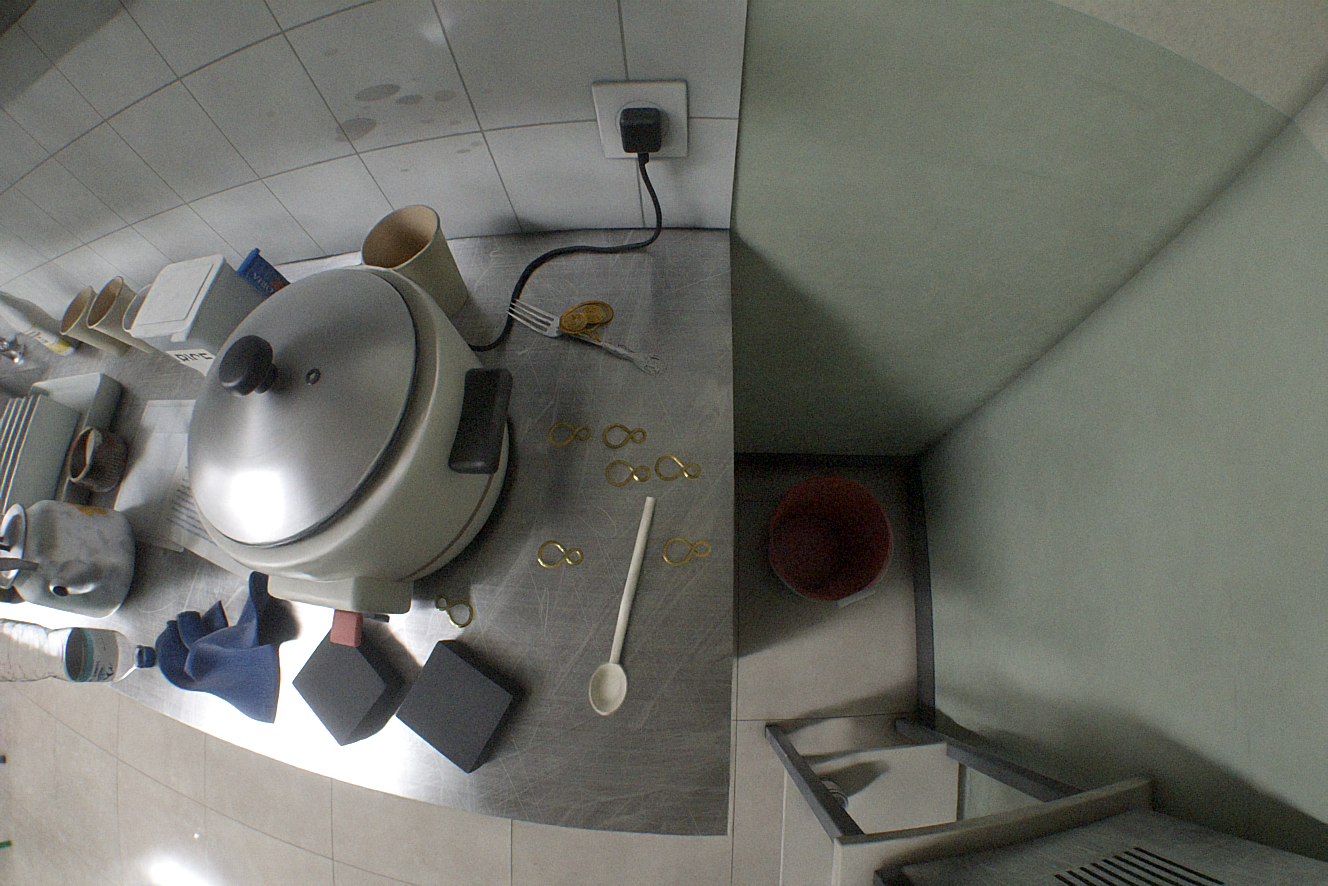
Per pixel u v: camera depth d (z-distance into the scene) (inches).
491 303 20.05
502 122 15.45
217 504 9.91
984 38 11.25
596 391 18.53
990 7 10.21
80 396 19.54
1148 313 19.64
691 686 15.05
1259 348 13.09
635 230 21.21
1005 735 30.34
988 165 16.15
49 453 16.85
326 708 13.49
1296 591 11.00
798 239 21.73
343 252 21.50
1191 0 7.44
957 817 34.25
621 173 18.12
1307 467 10.96
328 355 10.70
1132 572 20.79
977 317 26.27
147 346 19.72
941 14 10.85
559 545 16.50
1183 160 13.05
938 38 11.65
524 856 41.21
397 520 11.41
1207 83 9.70
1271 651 11.69
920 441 46.54
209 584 16.01
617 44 12.76
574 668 15.27
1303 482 11.12
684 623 15.73
